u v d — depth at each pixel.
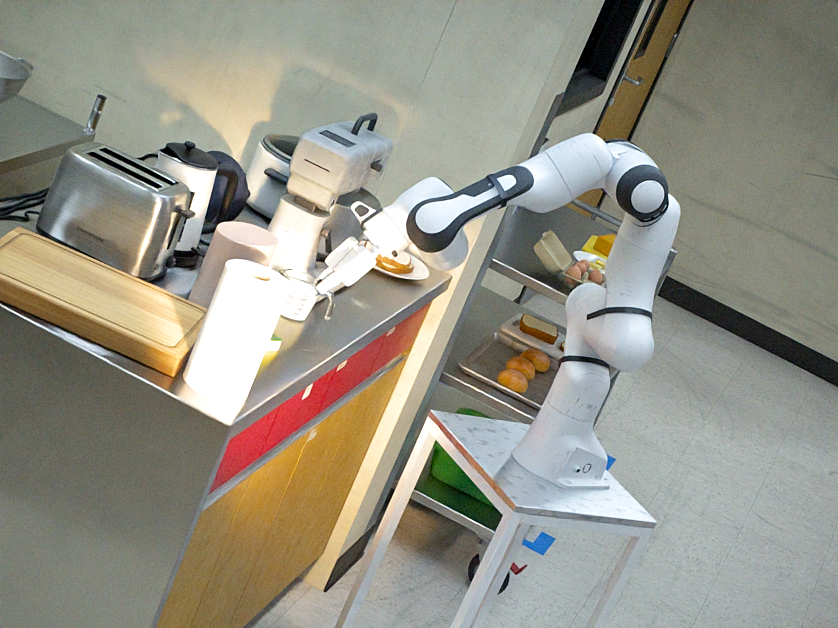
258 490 4.104
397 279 4.621
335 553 5.134
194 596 4.034
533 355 5.596
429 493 5.470
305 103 4.802
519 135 4.657
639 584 5.994
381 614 5.192
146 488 3.643
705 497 6.858
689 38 8.471
